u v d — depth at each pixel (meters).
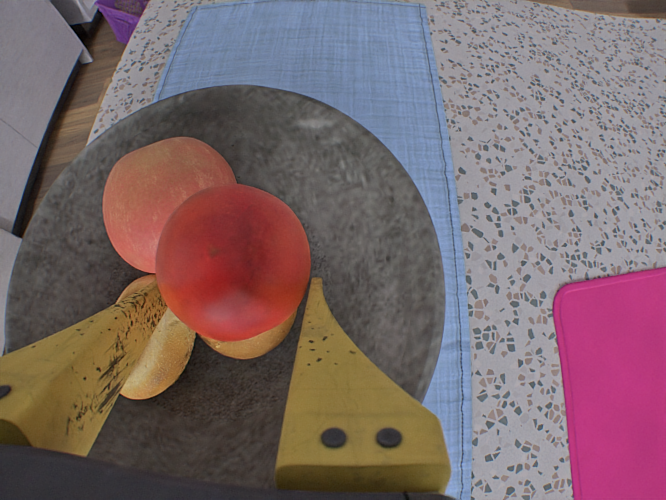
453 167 0.292
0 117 1.068
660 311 0.252
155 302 0.129
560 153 0.299
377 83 0.318
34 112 1.224
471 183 0.288
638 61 0.348
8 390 0.064
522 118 0.310
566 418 0.231
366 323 0.211
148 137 0.236
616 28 0.366
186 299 0.112
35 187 1.331
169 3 0.370
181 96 0.231
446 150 0.296
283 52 0.330
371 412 0.069
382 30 0.341
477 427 0.232
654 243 0.273
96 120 0.313
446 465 0.058
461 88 0.319
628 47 0.355
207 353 0.238
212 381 0.231
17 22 1.110
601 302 0.256
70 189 0.217
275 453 0.187
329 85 0.315
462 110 0.311
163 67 0.331
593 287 0.260
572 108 0.317
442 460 0.058
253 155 0.247
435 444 0.061
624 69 0.342
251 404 0.218
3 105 1.076
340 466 0.058
